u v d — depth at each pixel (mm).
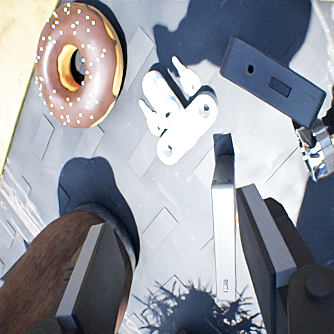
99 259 77
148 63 240
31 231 369
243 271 277
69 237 233
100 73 215
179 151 241
